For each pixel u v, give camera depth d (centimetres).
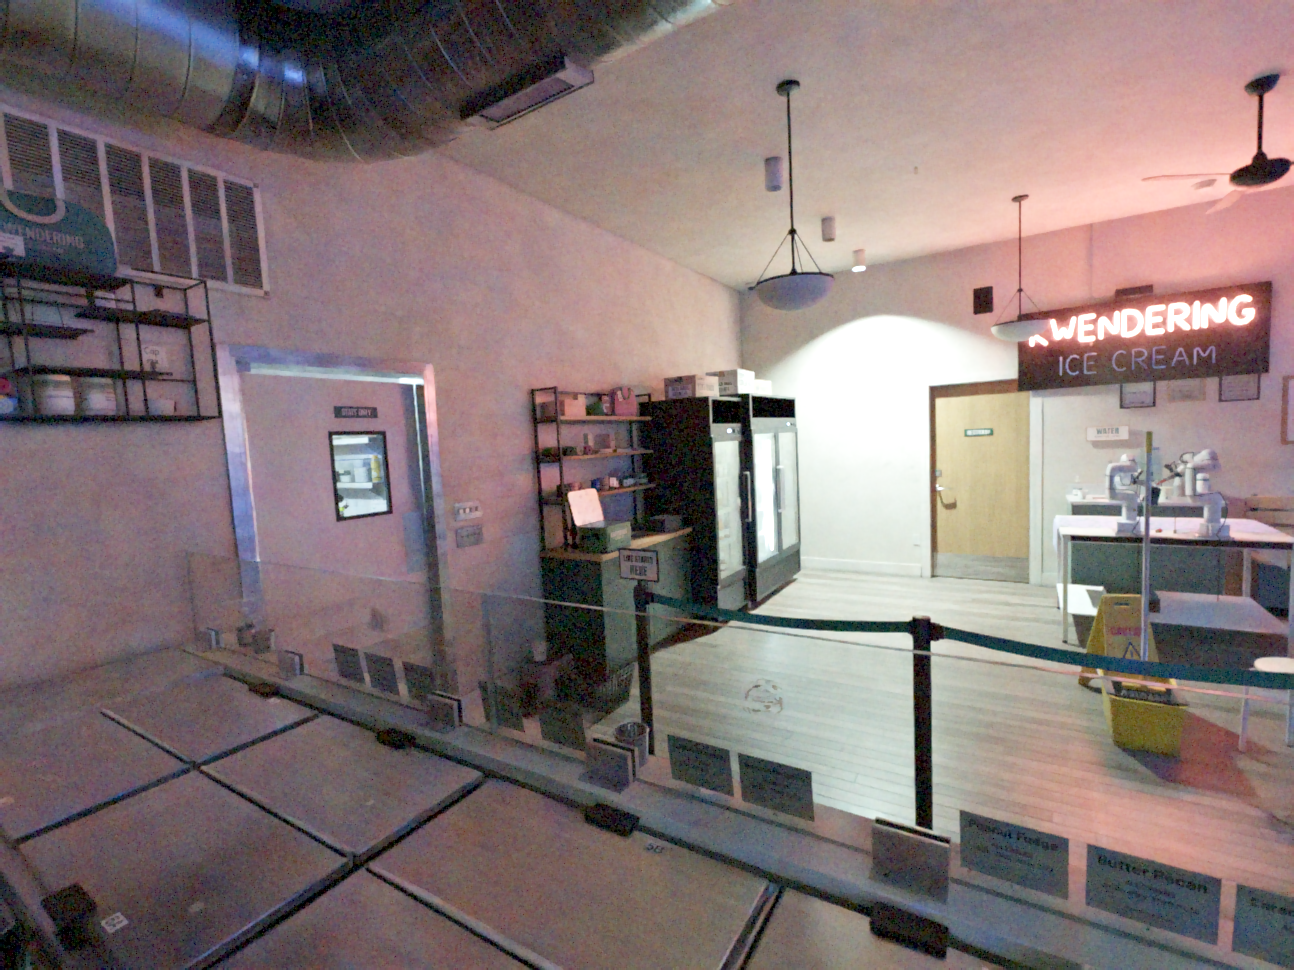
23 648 202.1
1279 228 473.0
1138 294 517.0
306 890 102.7
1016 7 250.7
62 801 133.1
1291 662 276.5
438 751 151.0
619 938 88.8
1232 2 254.4
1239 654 397.0
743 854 105.6
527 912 94.6
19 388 201.2
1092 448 550.6
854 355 655.7
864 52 275.4
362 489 526.3
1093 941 82.4
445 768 138.7
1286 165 310.0
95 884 106.0
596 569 392.7
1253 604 428.1
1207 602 437.9
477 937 90.3
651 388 546.7
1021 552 595.1
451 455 354.2
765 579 573.9
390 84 210.1
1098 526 446.0
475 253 369.8
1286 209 469.9
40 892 108.5
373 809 124.1
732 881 98.9
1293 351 475.4
